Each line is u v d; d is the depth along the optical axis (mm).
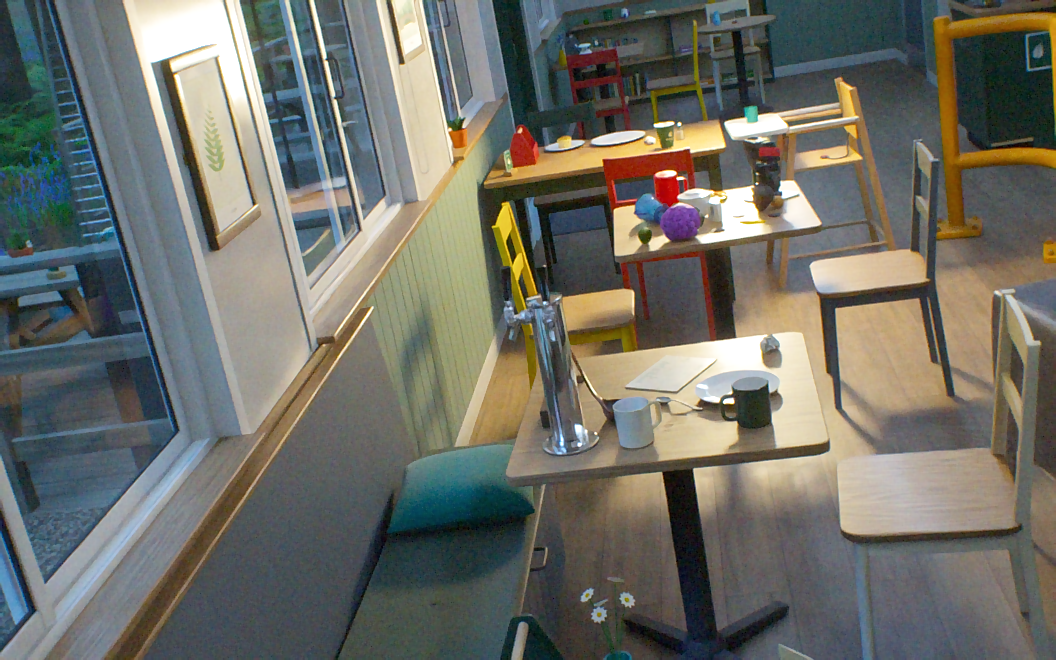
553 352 2733
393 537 3206
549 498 3631
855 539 2825
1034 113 7357
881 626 3250
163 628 2087
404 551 3122
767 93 11164
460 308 5090
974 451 3094
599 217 7933
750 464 4269
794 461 4231
